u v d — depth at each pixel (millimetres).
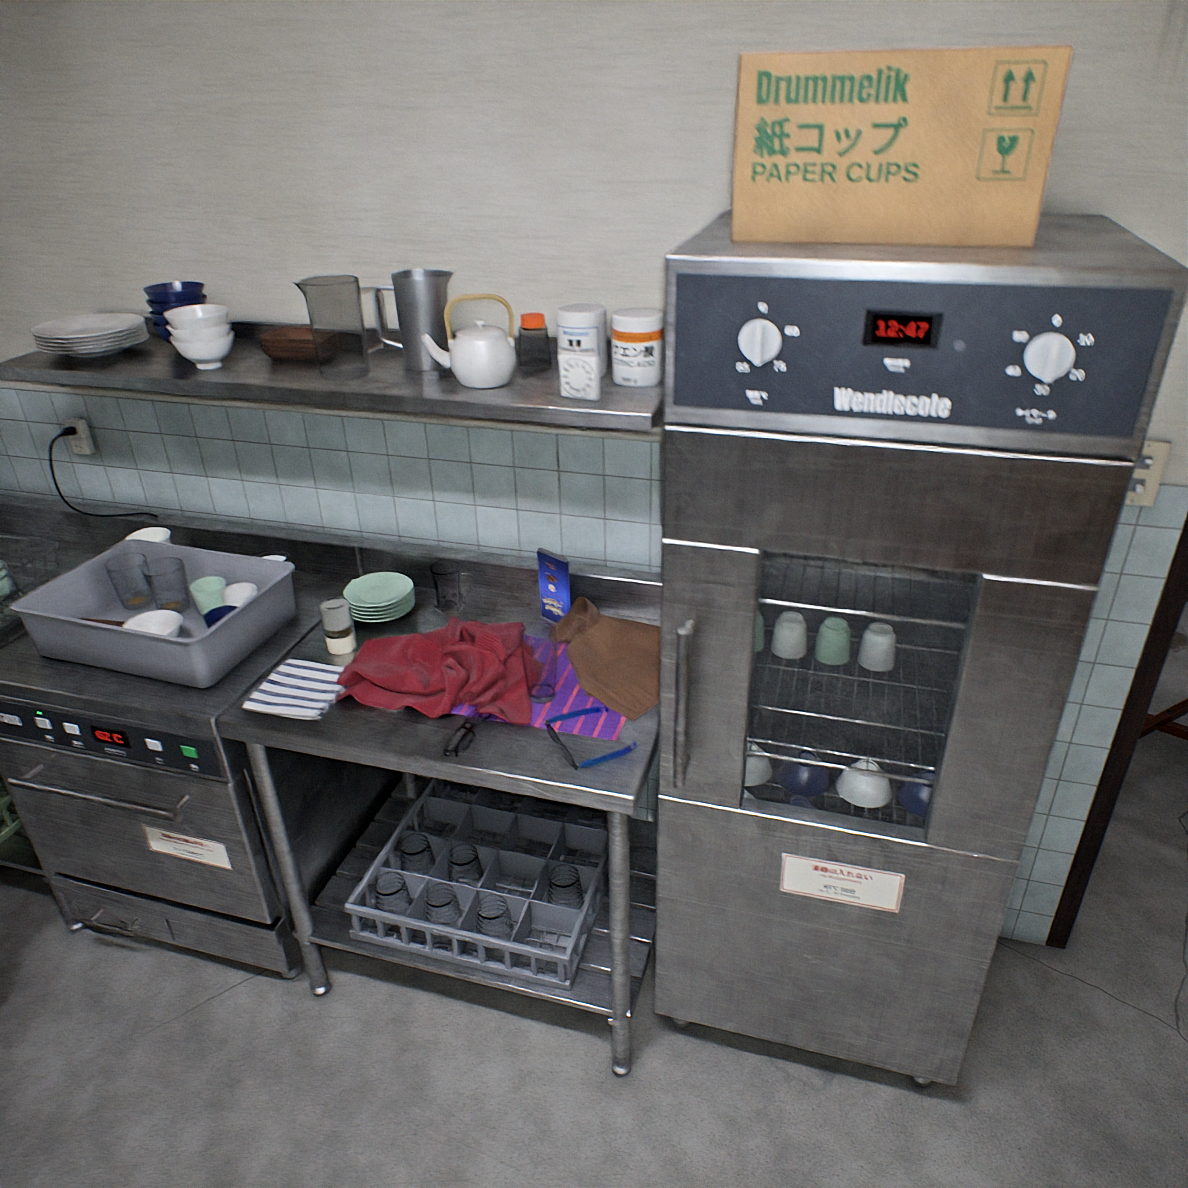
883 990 1636
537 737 1583
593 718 1625
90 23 1708
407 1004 2019
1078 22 1303
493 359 1557
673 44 1458
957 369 1092
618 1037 1802
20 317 2086
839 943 1610
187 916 1987
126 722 1717
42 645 1814
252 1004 2026
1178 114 1322
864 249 1137
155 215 1864
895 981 1617
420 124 1629
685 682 1358
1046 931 2107
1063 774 1896
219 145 1753
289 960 1995
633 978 1851
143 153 1805
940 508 1182
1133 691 1764
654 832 2199
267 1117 1801
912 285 1062
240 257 1856
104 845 1939
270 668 1795
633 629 1845
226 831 1792
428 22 1544
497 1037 1946
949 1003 1606
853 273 1075
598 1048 1920
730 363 1166
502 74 1551
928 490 1175
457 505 1995
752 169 1153
